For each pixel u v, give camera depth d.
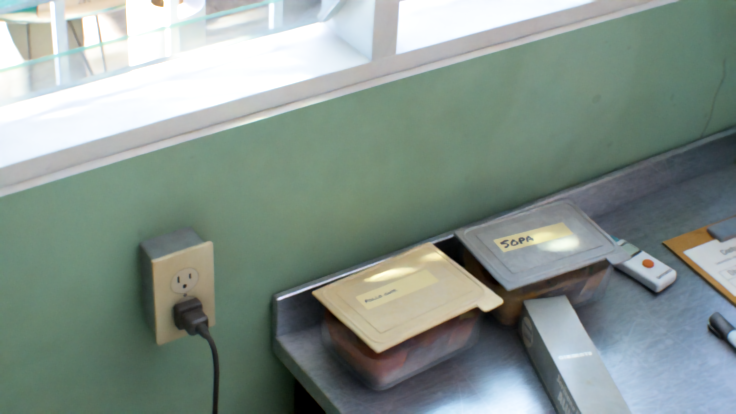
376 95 1.480
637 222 1.805
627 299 1.667
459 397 1.506
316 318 1.592
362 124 1.491
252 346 1.579
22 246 1.309
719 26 1.777
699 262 1.730
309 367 1.533
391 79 1.485
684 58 1.769
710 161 1.904
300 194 1.493
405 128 1.534
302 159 1.467
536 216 1.664
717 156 1.908
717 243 1.767
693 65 1.789
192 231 1.413
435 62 1.523
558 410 1.483
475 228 1.635
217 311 1.515
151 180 1.361
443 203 1.641
